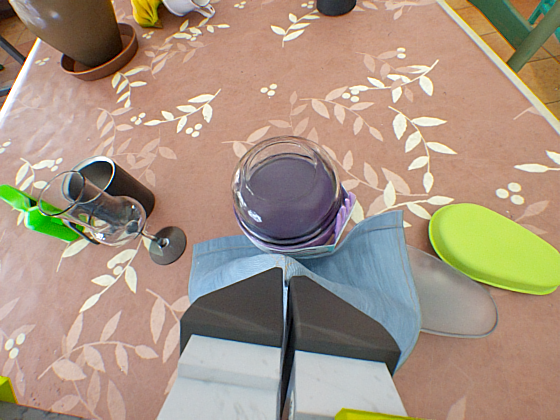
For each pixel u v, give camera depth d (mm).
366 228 229
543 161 292
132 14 621
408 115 356
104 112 463
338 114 376
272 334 56
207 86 450
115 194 283
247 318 60
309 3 521
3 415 50
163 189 363
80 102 489
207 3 518
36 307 312
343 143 351
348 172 330
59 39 435
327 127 368
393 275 221
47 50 601
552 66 1284
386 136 346
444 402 216
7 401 55
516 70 485
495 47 1401
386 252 232
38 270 335
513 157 302
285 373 68
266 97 415
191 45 517
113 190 279
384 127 353
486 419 206
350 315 70
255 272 153
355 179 324
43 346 289
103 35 469
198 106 430
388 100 373
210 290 211
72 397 261
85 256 334
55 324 299
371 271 227
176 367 259
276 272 107
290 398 53
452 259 244
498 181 294
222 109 418
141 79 491
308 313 68
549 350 219
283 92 414
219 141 387
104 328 288
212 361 51
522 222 270
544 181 283
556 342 221
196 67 480
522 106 327
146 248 325
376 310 155
